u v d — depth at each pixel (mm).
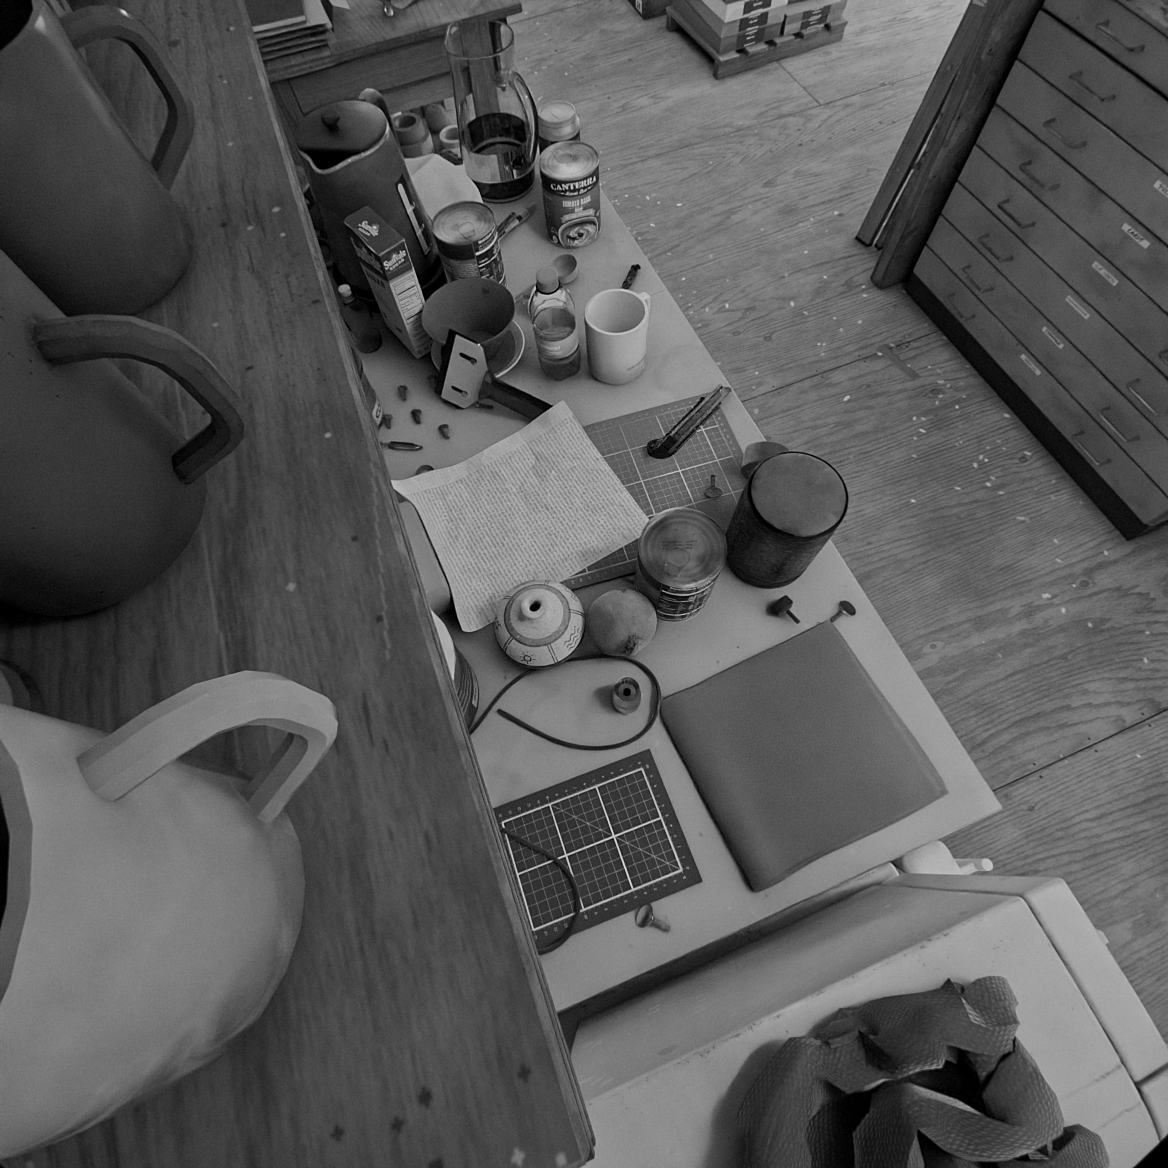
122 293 267
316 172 786
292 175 320
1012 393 1856
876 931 463
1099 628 1582
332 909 173
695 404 843
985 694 1531
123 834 112
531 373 888
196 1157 151
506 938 168
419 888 174
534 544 767
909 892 536
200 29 387
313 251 293
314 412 250
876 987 386
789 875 591
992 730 1494
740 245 2256
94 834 105
